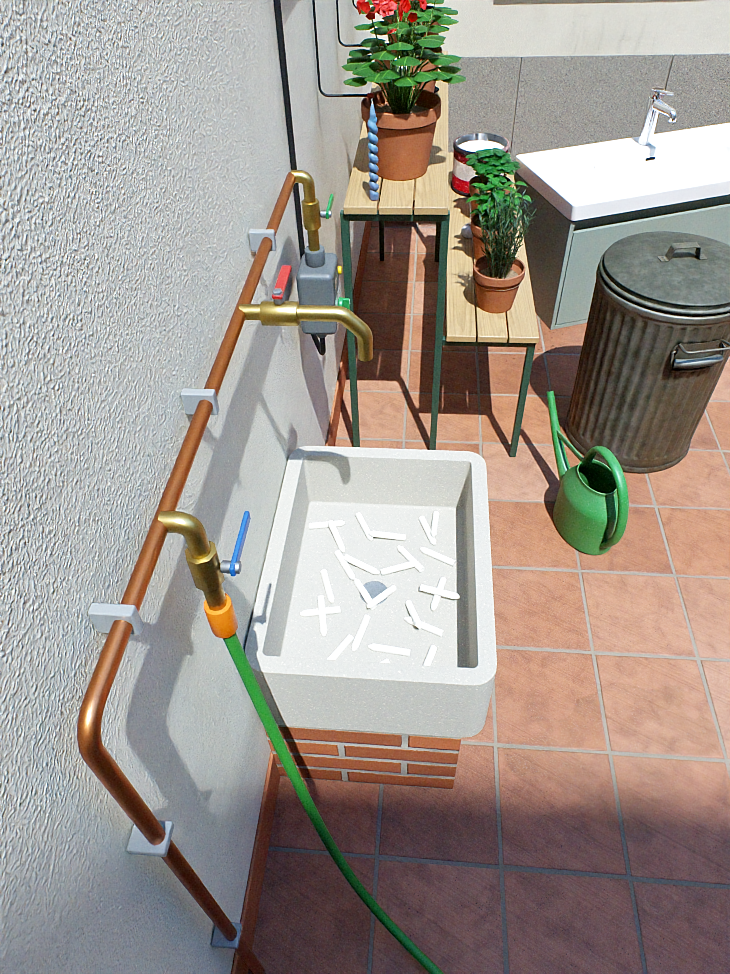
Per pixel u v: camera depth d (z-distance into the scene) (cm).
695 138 263.7
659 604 177.2
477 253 209.7
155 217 71.7
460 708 115.5
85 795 61.2
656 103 249.0
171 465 79.2
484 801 145.1
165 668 79.8
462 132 323.3
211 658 97.8
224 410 99.5
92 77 57.4
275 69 122.8
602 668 165.4
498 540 193.4
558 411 230.9
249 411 113.9
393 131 160.7
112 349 63.1
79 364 57.1
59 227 53.2
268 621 119.0
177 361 79.8
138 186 67.3
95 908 64.1
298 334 155.1
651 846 138.2
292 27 135.8
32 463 50.8
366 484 152.3
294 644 132.7
